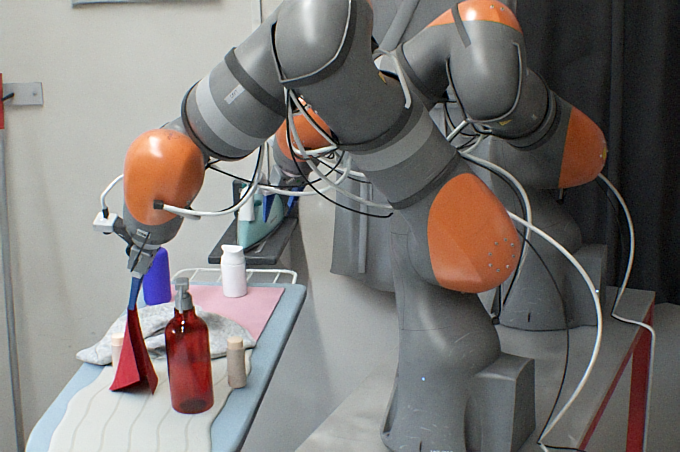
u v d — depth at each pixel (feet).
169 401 6.858
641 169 9.373
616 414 10.403
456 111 9.406
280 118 5.740
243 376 6.998
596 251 7.899
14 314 10.366
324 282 10.370
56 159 10.342
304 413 10.814
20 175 10.439
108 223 6.436
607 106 9.225
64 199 10.455
